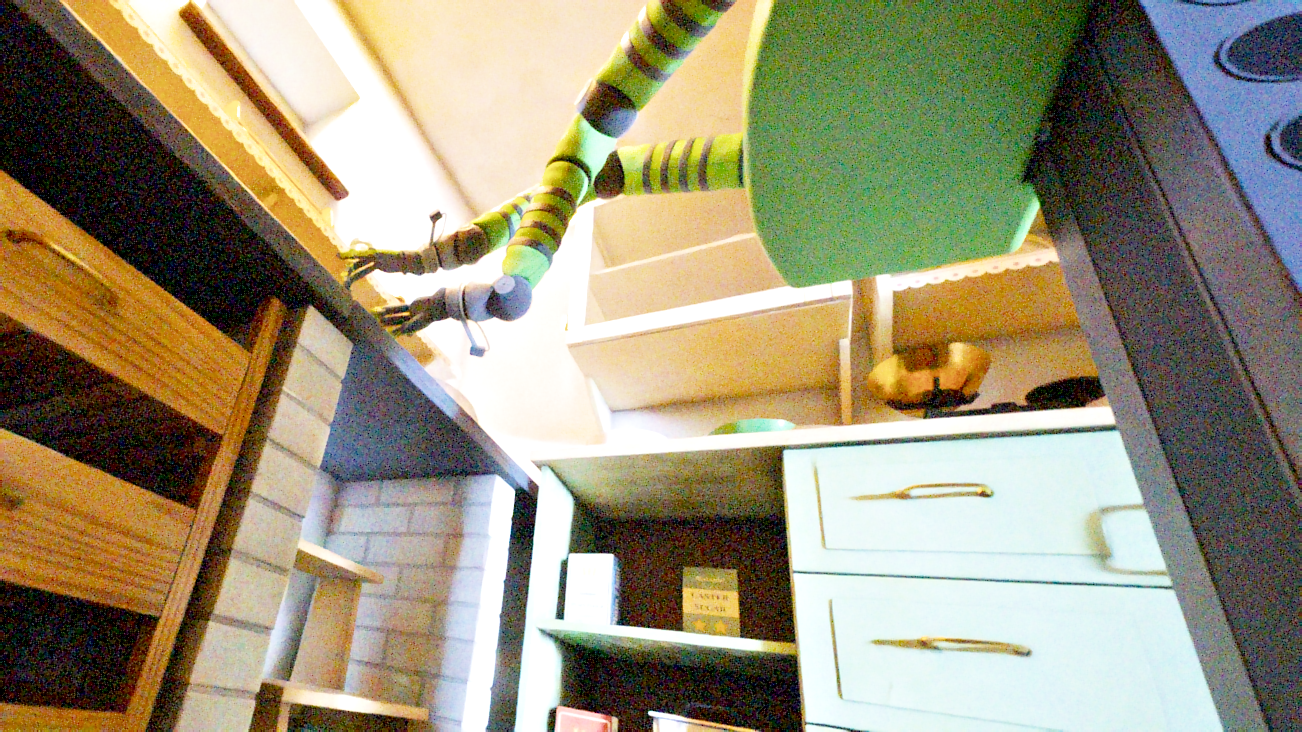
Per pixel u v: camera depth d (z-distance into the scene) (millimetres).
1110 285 542
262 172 1218
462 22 1771
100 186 705
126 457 807
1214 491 434
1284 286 368
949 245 787
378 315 974
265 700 826
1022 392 1267
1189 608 469
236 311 905
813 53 607
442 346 2136
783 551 1374
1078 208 586
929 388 1087
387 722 1077
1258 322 387
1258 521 397
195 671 641
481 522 1291
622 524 1615
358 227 1760
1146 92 478
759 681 1290
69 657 790
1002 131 642
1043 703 768
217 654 666
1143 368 504
